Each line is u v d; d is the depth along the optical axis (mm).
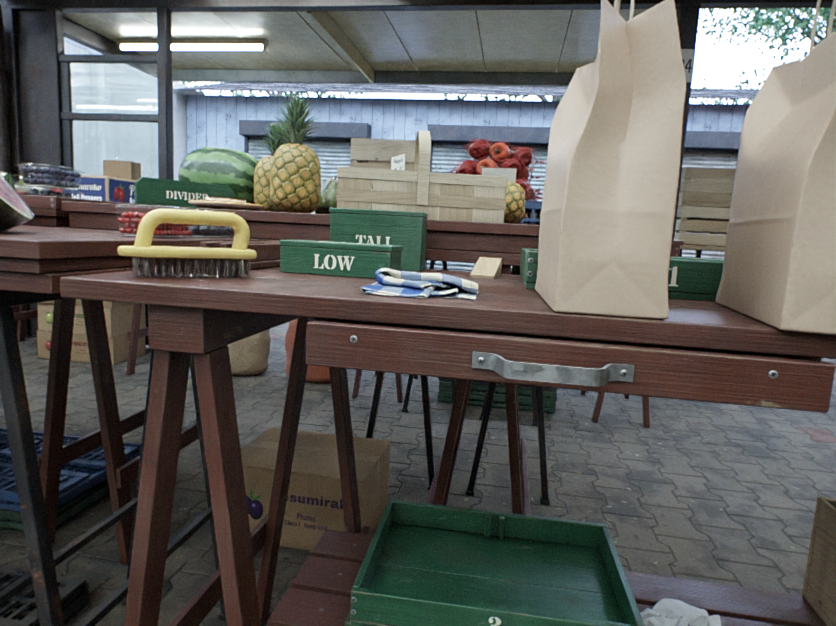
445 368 563
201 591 960
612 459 2274
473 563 941
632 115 556
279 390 2978
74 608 1218
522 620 754
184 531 1105
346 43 4093
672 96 532
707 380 524
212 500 673
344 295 609
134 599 709
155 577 730
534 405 2621
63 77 3622
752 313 593
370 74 4790
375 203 1179
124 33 4286
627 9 3350
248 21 3889
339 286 701
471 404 2896
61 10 3580
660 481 2088
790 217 512
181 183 1473
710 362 522
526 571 926
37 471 767
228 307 611
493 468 2123
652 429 2672
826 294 503
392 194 1178
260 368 3210
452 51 4293
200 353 640
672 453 2379
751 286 597
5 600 898
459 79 4815
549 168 673
